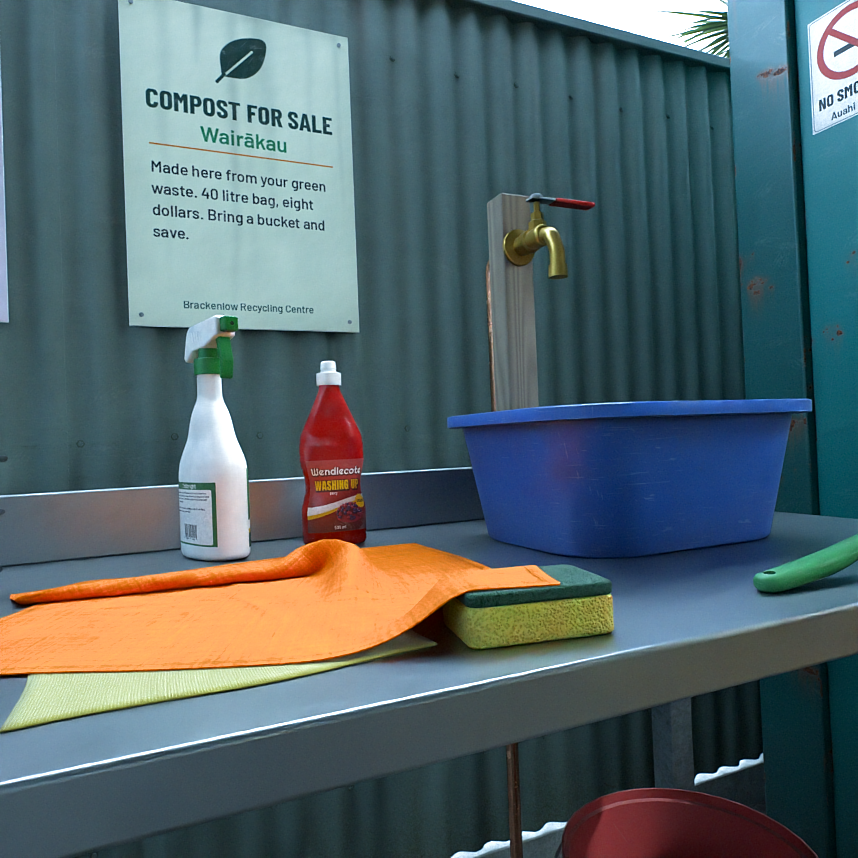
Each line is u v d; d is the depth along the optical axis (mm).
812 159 1197
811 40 1191
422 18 1434
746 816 829
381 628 419
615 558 650
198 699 328
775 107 1239
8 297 1099
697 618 432
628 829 868
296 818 1258
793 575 492
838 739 1187
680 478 657
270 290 1259
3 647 425
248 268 1244
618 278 1612
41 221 1116
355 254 1330
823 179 1179
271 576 598
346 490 804
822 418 1195
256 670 362
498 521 770
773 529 791
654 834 870
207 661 378
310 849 1281
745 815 830
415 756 318
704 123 1741
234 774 284
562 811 1501
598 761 1563
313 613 476
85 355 1148
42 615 501
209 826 1195
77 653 402
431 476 968
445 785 1387
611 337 1613
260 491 868
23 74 1124
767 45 1250
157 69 1189
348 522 801
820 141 1182
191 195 1206
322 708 310
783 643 421
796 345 1215
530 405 981
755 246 1287
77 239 1152
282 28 1284
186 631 444
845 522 823
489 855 1418
